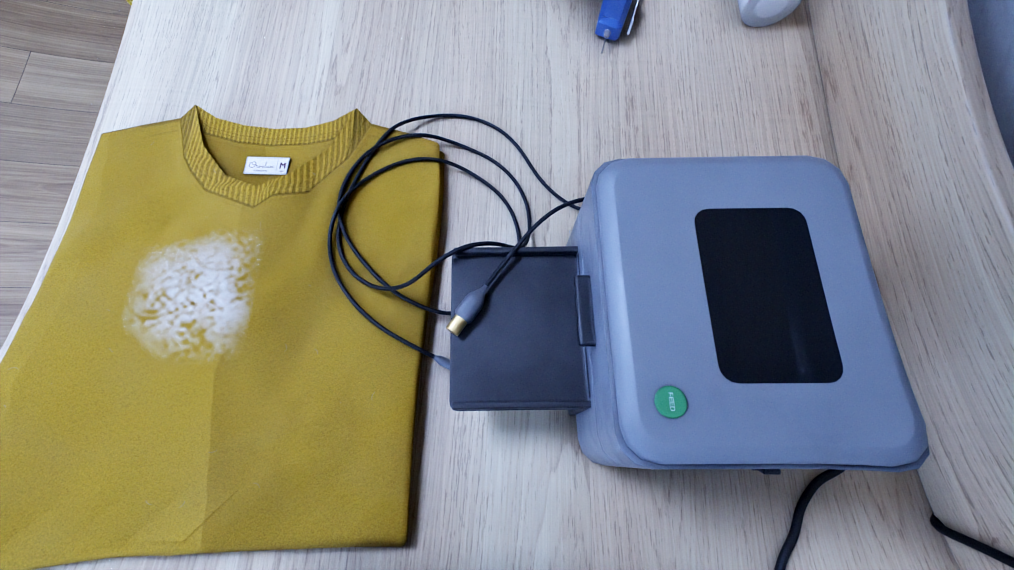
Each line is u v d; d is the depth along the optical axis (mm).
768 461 289
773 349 304
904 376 302
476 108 533
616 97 539
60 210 1471
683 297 315
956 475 392
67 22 1682
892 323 439
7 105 1577
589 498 410
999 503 372
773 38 567
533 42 562
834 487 416
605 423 322
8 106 1576
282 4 574
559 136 523
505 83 544
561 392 376
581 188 503
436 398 434
